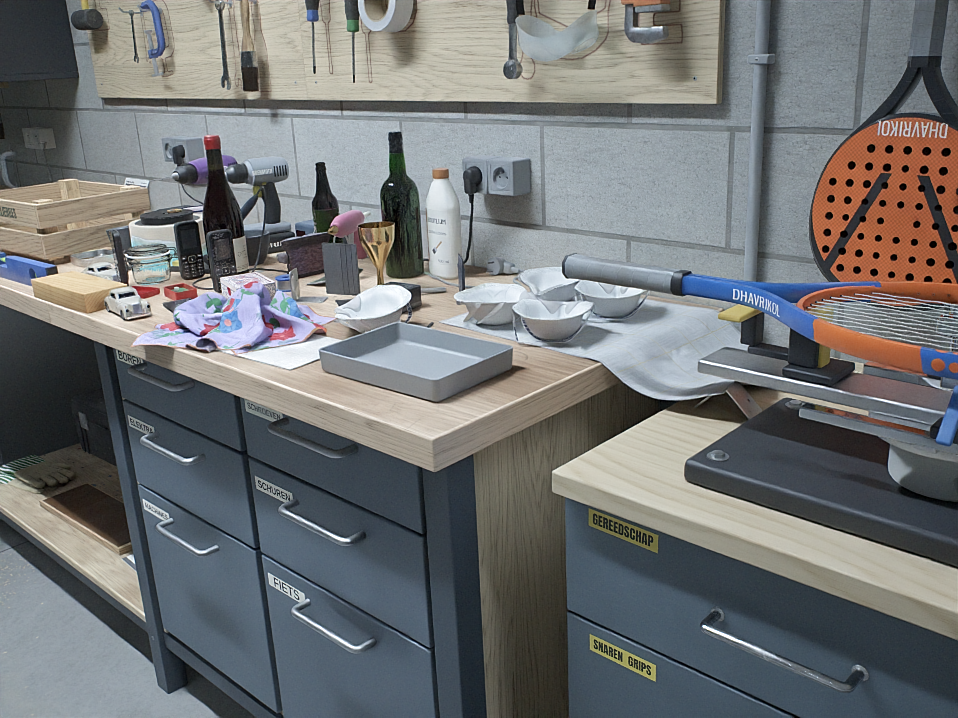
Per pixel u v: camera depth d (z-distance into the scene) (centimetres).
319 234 194.4
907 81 123.5
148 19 257.7
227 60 237.0
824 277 145.5
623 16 155.5
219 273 182.4
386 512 131.0
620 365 135.4
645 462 114.1
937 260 125.6
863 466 103.9
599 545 113.9
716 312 156.4
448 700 131.5
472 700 131.1
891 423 94.4
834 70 136.2
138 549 196.4
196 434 165.4
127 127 286.1
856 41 133.0
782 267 149.9
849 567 90.0
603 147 167.5
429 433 113.0
